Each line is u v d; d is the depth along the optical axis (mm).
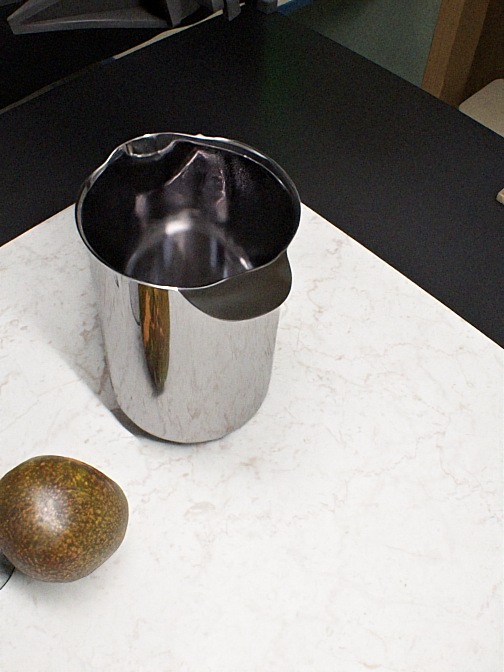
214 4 328
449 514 470
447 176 682
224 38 814
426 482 484
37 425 494
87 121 704
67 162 664
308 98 746
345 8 1604
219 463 485
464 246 625
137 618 418
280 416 510
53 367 524
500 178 687
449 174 684
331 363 540
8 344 534
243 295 342
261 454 491
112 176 400
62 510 369
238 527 458
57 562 366
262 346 419
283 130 709
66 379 518
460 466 492
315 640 415
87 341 540
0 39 658
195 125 707
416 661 409
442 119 740
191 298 338
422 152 702
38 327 545
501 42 1918
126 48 786
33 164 661
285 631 418
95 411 504
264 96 744
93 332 545
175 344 382
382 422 511
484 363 547
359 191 660
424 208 652
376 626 422
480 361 548
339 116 730
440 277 600
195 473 479
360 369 538
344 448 497
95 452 484
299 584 436
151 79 754
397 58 1589
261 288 345
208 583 434
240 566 442
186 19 820
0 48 664
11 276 574
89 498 380
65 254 592
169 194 439
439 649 414
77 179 650
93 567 389
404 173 680
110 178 399
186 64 775
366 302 578
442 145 712
